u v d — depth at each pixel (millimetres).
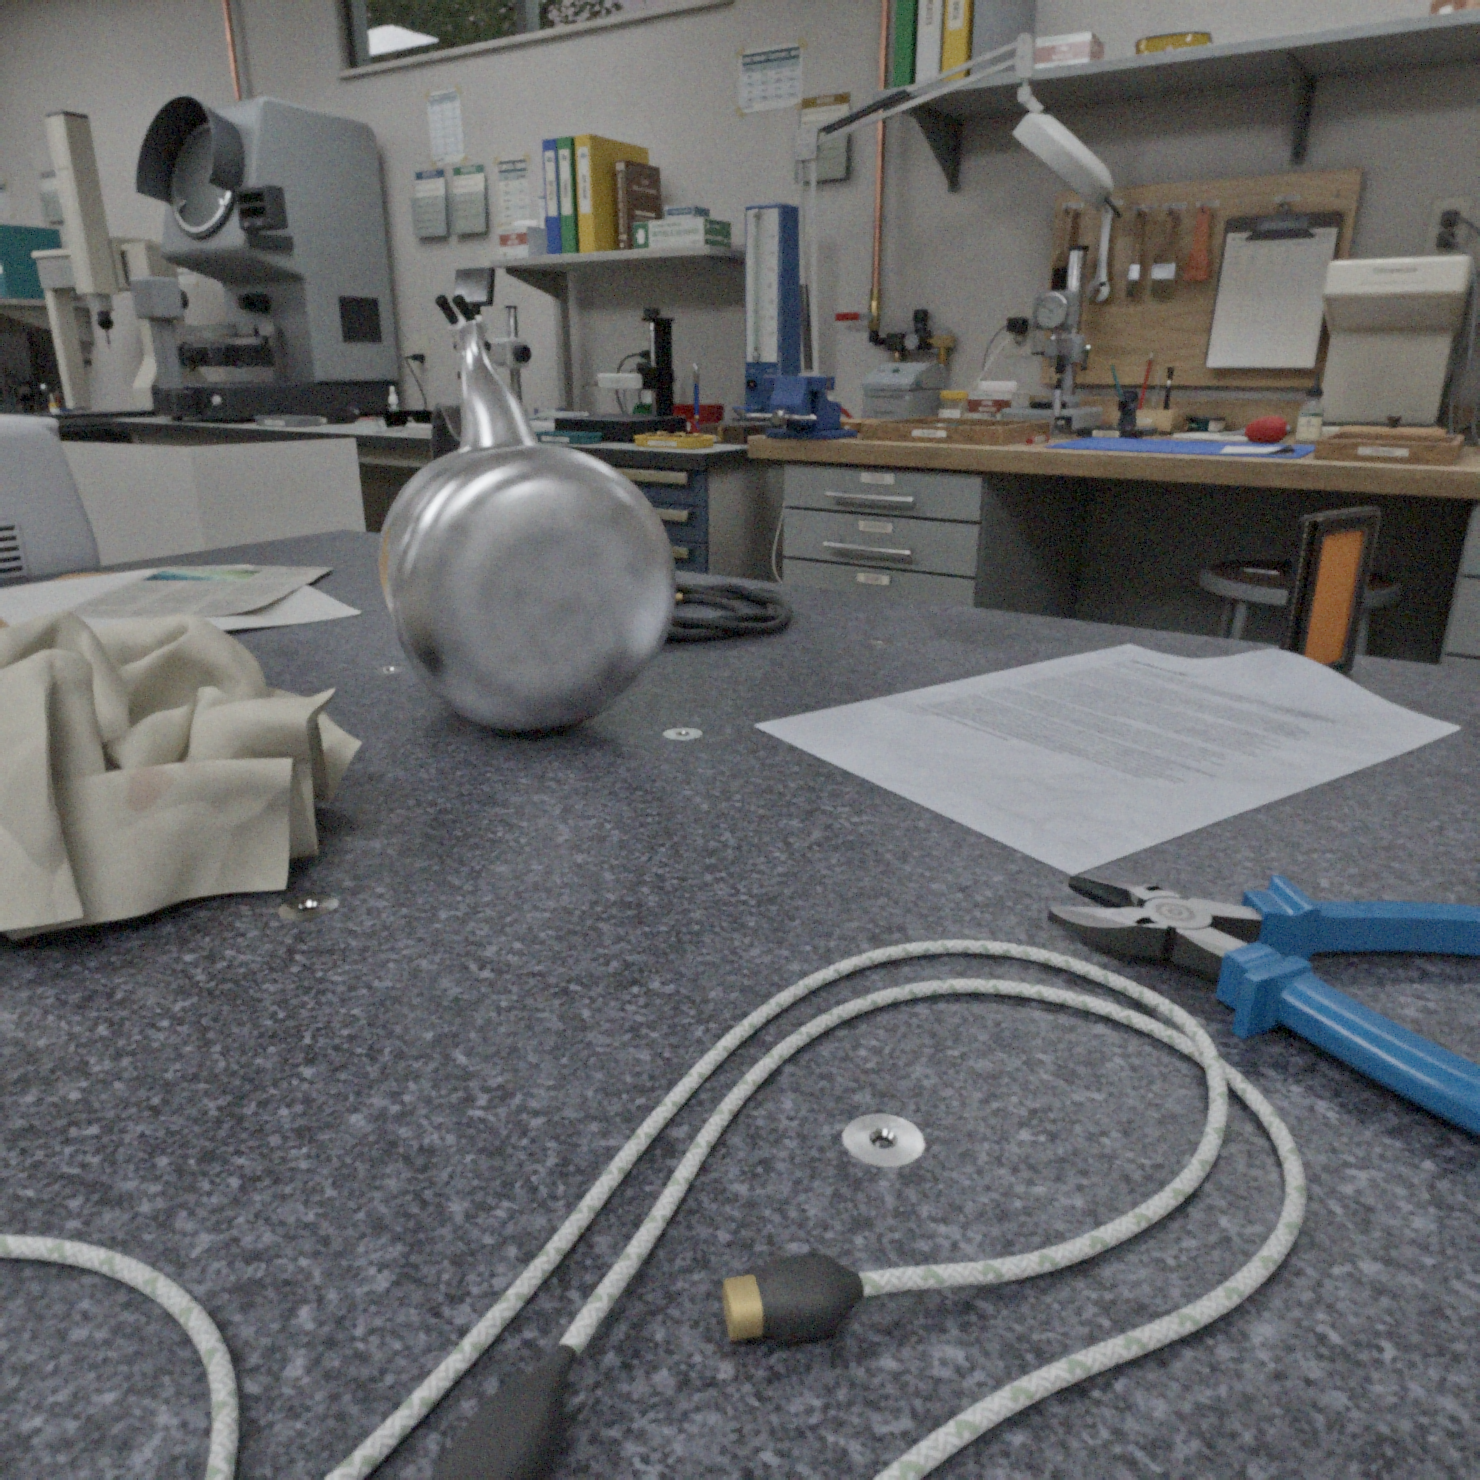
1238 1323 227
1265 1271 235
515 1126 285
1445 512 2349
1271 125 2357
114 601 859
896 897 406
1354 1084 302
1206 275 2439
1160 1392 212
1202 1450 201
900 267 2878
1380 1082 294
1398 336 2240
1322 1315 229
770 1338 224
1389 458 1783
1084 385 2708
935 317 2863
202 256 3493
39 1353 220
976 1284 232
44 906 354
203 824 392
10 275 4644
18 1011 335
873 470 2282
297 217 3488
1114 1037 322
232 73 3965
